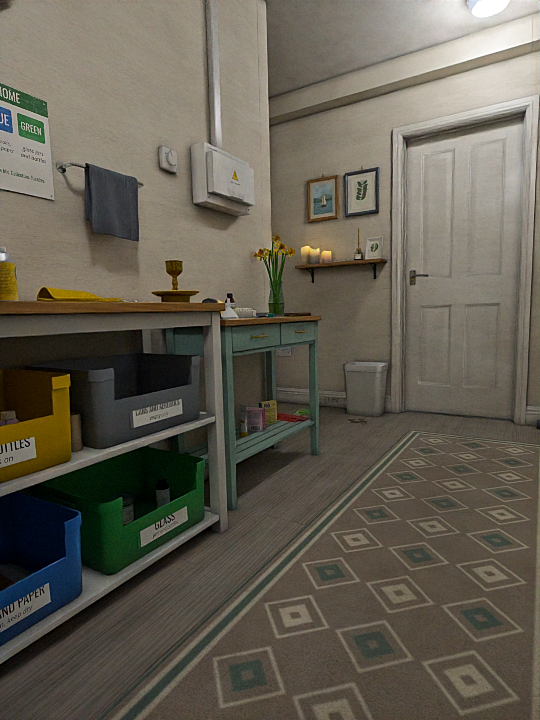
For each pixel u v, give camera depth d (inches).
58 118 56.83
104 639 42.97
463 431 111.86
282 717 33.98
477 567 52.90
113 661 40.20
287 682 37.18
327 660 39.41
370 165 130.28
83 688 37.36
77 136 59.20
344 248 137.23
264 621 44.60
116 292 65.59
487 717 33.54
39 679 38.41
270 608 46.54
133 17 66.26
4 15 50.79
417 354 132.42
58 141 56.95
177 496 64.24
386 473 84.01
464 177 120.66
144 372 65.21
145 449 67.23
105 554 48.29
